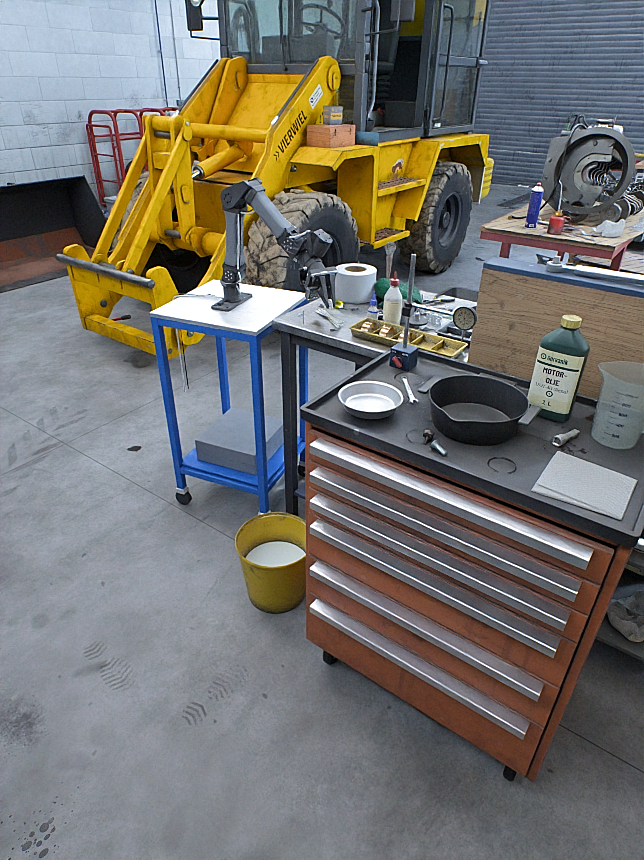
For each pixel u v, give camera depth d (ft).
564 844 4.543
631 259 14.280
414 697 4.907
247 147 12.931
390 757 5.110
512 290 4.533
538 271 4.379
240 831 4.594
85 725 5.328
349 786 4.896
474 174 18.112
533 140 31.330
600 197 10.685
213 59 28.631
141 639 6.148
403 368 4.902
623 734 5.315
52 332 13.429
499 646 4.026
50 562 7.101
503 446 3.915
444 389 4.315
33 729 5.289
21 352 12.444
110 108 25.086
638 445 3.946
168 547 7.352
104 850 4.471
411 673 4.783
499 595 3.669
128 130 26.116
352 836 4.574
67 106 23.563
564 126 30.180
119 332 11.939
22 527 7.643
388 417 4.232
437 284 16.926
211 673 5.807
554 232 10.065
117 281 11.141
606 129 9.953
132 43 24.953
